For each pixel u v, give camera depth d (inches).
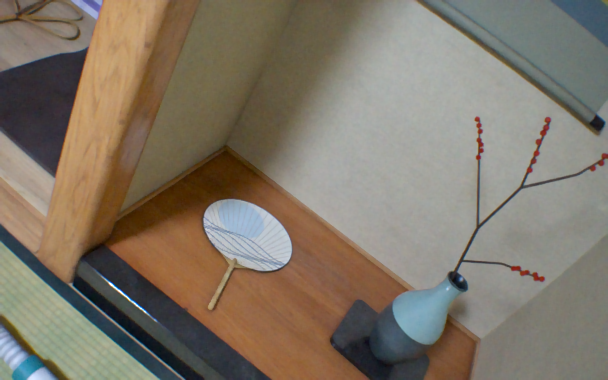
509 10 37.48
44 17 60.88
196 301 38.73
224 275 41.41
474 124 42.54
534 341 41.05
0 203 40.21
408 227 49.32
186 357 36.05
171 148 41.25
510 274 46.96
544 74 37.90
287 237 48.73
